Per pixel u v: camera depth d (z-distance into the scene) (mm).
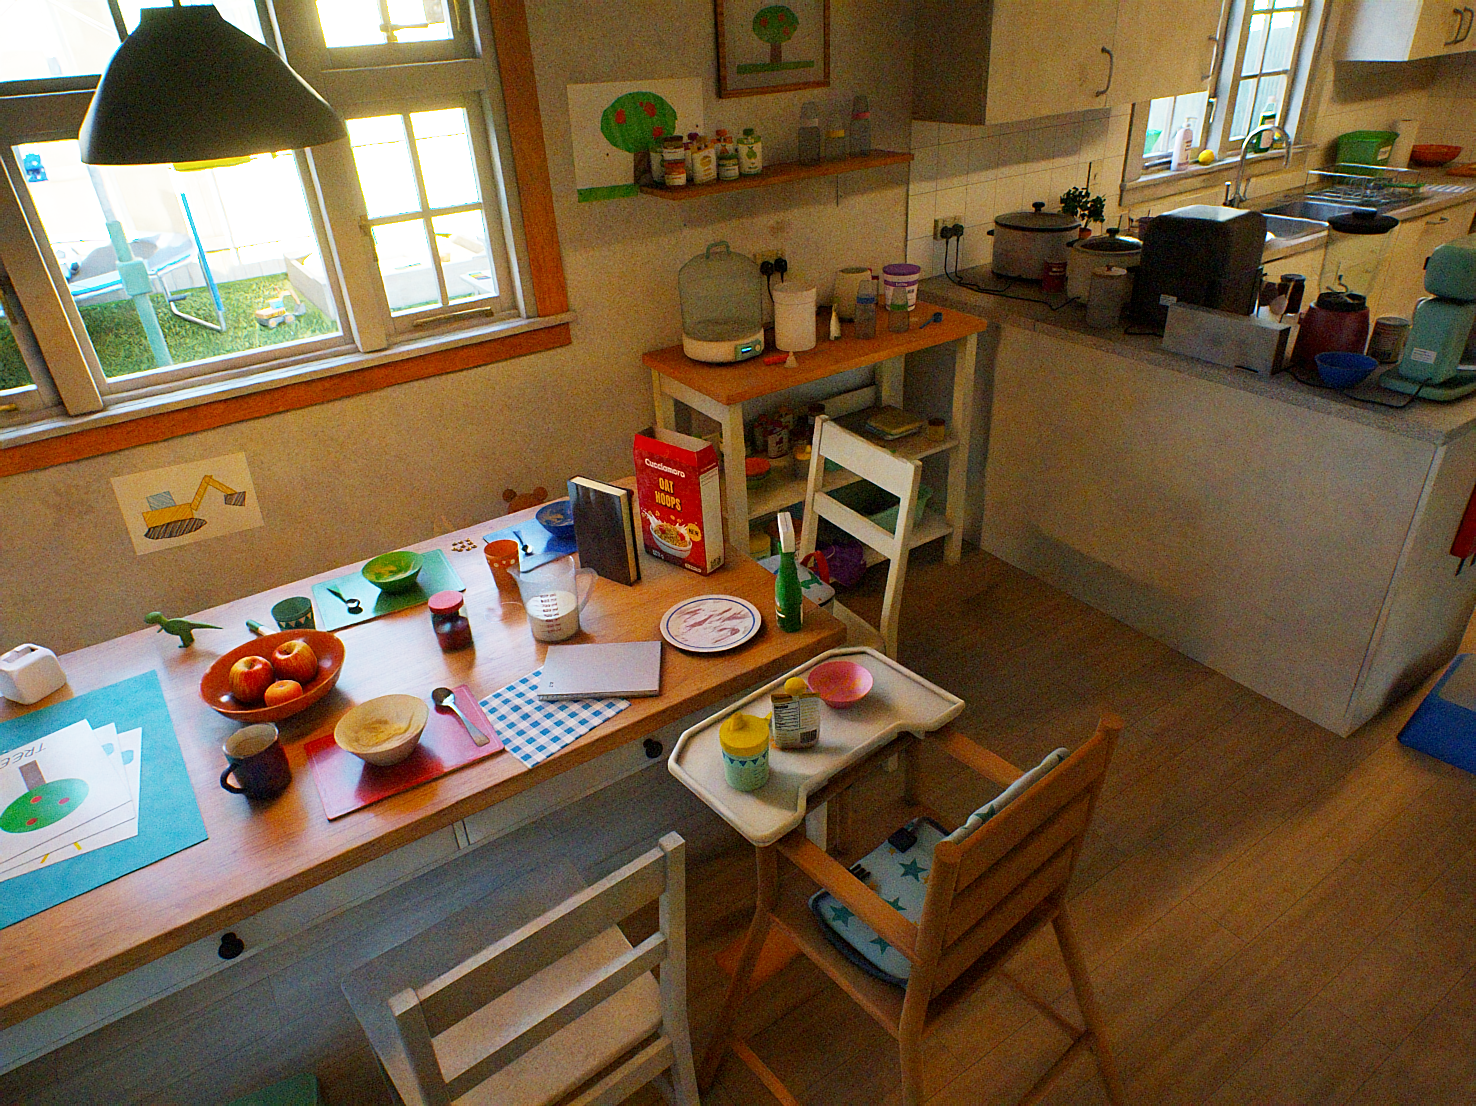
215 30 1265
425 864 1574
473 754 1596
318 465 2551
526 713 1690
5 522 2207
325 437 2533
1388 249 4122
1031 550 3367
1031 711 2766
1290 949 2050
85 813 1524
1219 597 2789
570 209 2657
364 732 1621
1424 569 2413
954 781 2538
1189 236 2681
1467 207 4381
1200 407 2645
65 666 1897
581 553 2096
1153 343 2743
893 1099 1817
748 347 2776
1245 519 2640
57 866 1434
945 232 3393
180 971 1399
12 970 1280
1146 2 3113
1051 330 2947
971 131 3337
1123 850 2307
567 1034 1482
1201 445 2680
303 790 1552
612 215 2733
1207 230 2640
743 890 2263
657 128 2704
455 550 2227
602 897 1171
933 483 3692
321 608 2024
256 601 2075
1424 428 2162
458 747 1613
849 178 3138
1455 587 2616
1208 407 2625
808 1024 1959
